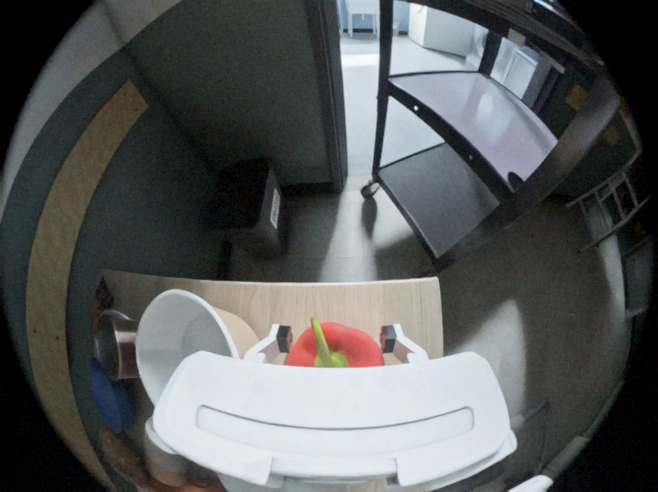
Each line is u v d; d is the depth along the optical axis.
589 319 0.504
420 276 0.820
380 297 0.207
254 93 0.551
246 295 0.224
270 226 0.784
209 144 0.746
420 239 0.803
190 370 0.088
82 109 0.162
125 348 0.134
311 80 0.523
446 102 0.427
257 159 0.776
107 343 0.144
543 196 0.217
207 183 0.864
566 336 0.563
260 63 0.447
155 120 0.479
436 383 0.082
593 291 0.566
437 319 0.189
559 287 0.709
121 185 0.389
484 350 0.717
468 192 0.833
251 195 1.003
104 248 0.333
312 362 0.138
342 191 1.137
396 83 0.475
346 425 0.068
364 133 1.301
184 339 0.200
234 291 0.228
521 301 0.759
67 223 0.194
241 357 0.142
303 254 1.024
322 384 0.091
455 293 0.854
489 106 0.420
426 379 0.086
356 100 1.479
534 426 0.373
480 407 0.059
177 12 0.191
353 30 2.546
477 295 0.829
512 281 0.813
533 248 0.848
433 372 0.089
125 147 0.377
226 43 0.356
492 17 0.108
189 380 0.081
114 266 0.367
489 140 0.362
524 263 0.831
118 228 0.389
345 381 0.092
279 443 0.059
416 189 0.868
